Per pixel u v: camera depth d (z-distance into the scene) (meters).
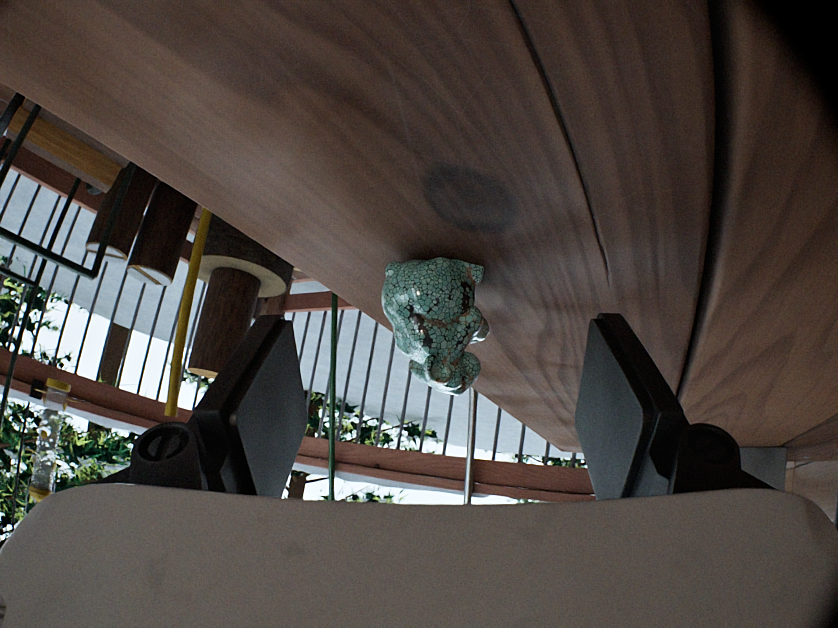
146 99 0.077
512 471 1.675
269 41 0.062
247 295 1.655
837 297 0.081
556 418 0.331
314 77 0.070
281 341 0.105
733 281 0.098
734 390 0.183
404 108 0.074
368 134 0.083
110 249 1.477
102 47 0.061
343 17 0.056
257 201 0.114
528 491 1.608
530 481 1.629
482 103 0.069
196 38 0.061
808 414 0.191
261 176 0.102
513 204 0.096
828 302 0.086
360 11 0.054
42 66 0.063
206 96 0.076
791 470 0.784
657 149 0.066
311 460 2.133
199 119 0.083
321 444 2.146
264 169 0.099
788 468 0.816
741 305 0.108
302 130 0.084
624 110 0.061
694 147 0.062
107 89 0.073
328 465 2.078
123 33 0.058
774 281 0.090
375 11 0.054
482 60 0.060
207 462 0.079
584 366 0.107
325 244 0.133
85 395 1.614
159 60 0.066
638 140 0.066
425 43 0.059
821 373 0.132
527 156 0.080
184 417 2.028
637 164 0.072
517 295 0.142
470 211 0.103
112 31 0.057
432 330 0.122
